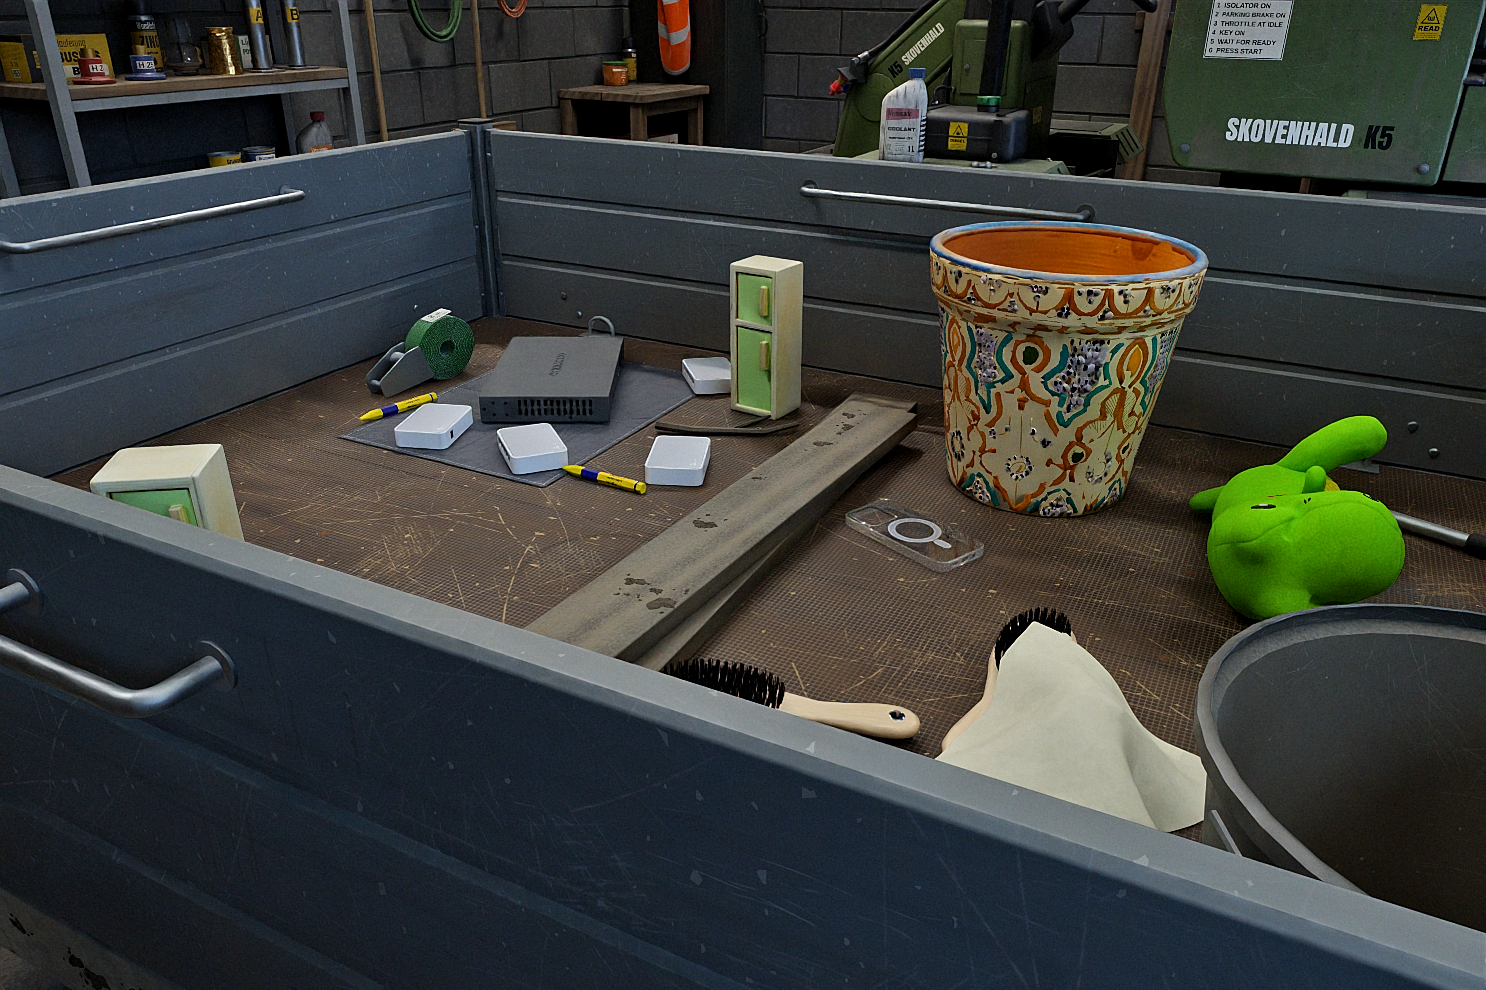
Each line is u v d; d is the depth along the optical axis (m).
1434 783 0.618
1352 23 2.395
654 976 0.424
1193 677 0.951
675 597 0.981
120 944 0.662
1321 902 0.294
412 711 0.432
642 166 1.722
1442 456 1.352
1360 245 1.307
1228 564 1.001
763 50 5.308
